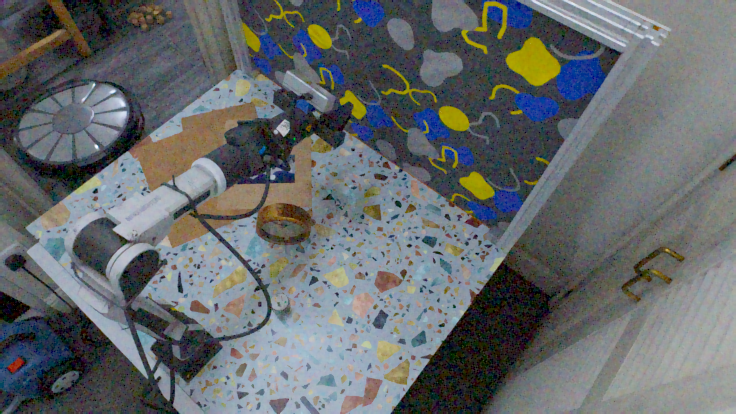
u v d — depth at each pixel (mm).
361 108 1072
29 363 1481
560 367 1096
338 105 1129
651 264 1001
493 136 852
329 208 1082
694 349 580
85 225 561
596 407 723
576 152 714
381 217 1073
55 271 996
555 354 1220
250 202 1081
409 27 804
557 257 1699
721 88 956
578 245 1577
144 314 661
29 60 2248
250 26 1145
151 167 1124
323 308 967
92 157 1580
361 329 948
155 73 2408
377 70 941
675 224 1047
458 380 1710
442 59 805
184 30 2566
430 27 774
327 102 746
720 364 510
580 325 1188
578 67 649
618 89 600
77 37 2356
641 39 540
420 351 929
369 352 926
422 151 1031
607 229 1437
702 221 882
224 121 1197
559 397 946
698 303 669
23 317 1751
